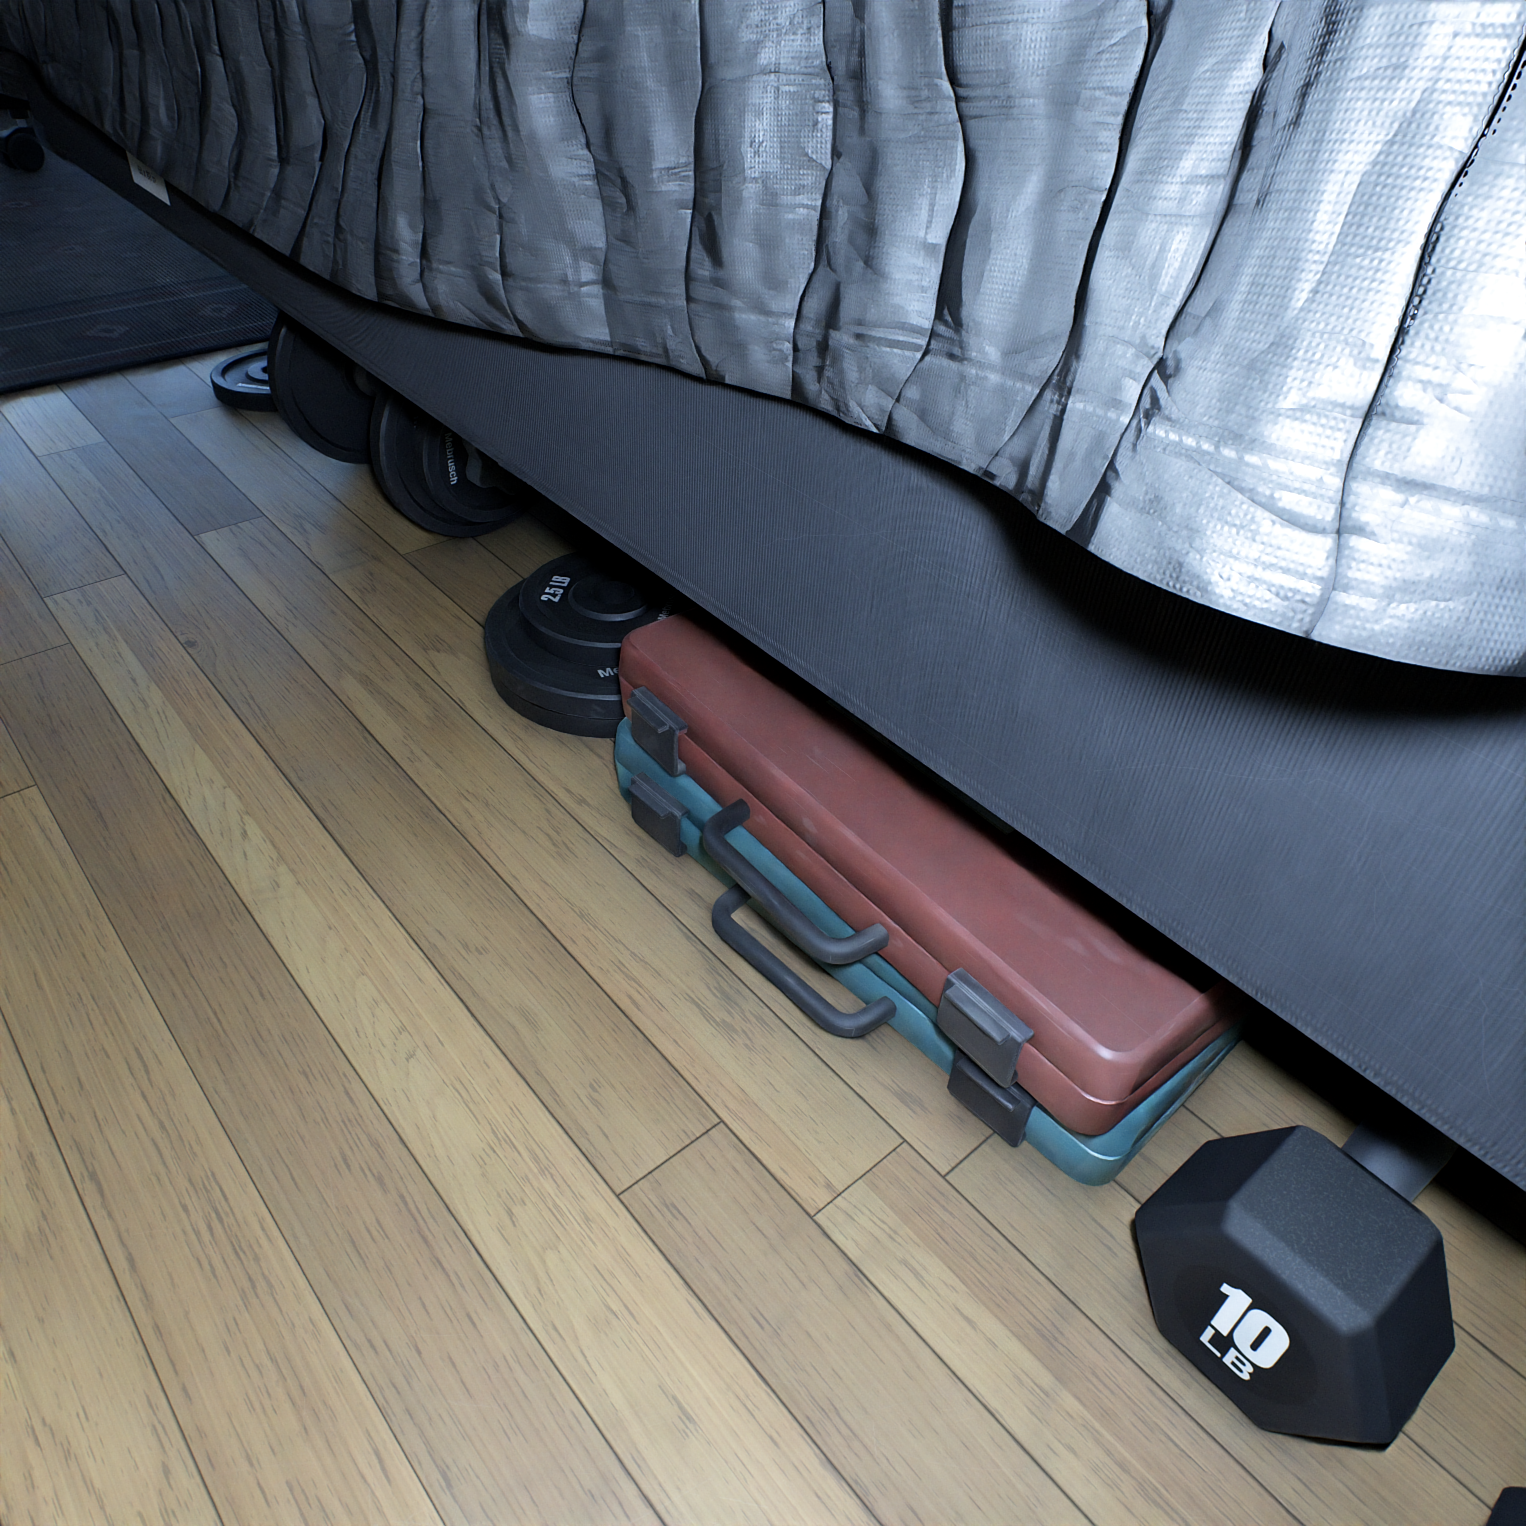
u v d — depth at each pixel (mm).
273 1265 440
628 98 335
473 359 516
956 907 467
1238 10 185
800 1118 505
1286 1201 387
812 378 330
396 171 431
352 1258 444
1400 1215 385
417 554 859
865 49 273
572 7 330
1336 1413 374
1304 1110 523
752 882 514
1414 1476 405
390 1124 490
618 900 600
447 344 530
